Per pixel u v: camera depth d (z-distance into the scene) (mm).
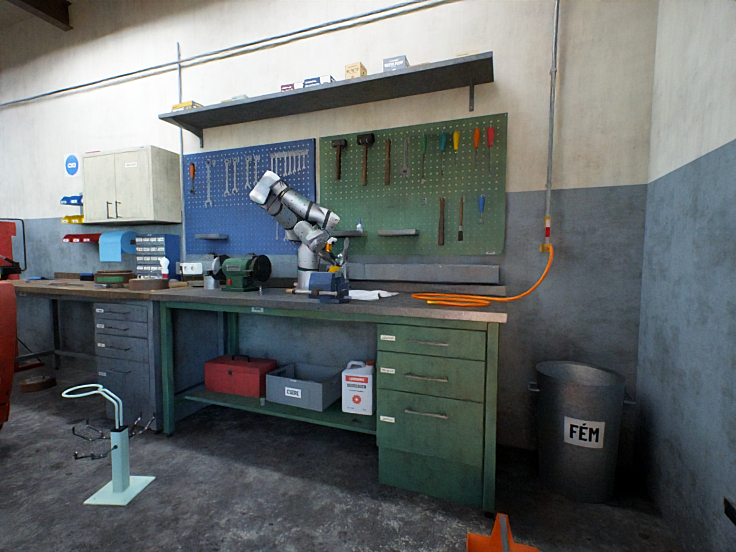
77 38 3216
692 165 1372
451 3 2072
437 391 1566
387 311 1581
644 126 1783
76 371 3441
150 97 2949
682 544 1377
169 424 2172
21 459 1960
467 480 1593
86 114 3236
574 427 1607
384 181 2256
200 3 2711
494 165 2020
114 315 2288
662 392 1564
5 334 2041
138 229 3091
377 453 2011
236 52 2622
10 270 3283
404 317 1599
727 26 1189
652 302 1689
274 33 2500
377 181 2272
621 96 1809
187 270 2685
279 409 2065
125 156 2740
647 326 1739
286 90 2264
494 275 1960
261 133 2587
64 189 3408
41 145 3489
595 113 1852
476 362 1499
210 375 2344
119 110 3085
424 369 1581
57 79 3346
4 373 2058
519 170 1994
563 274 1947
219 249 2762
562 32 1884
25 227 3660
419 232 2195
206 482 1751
